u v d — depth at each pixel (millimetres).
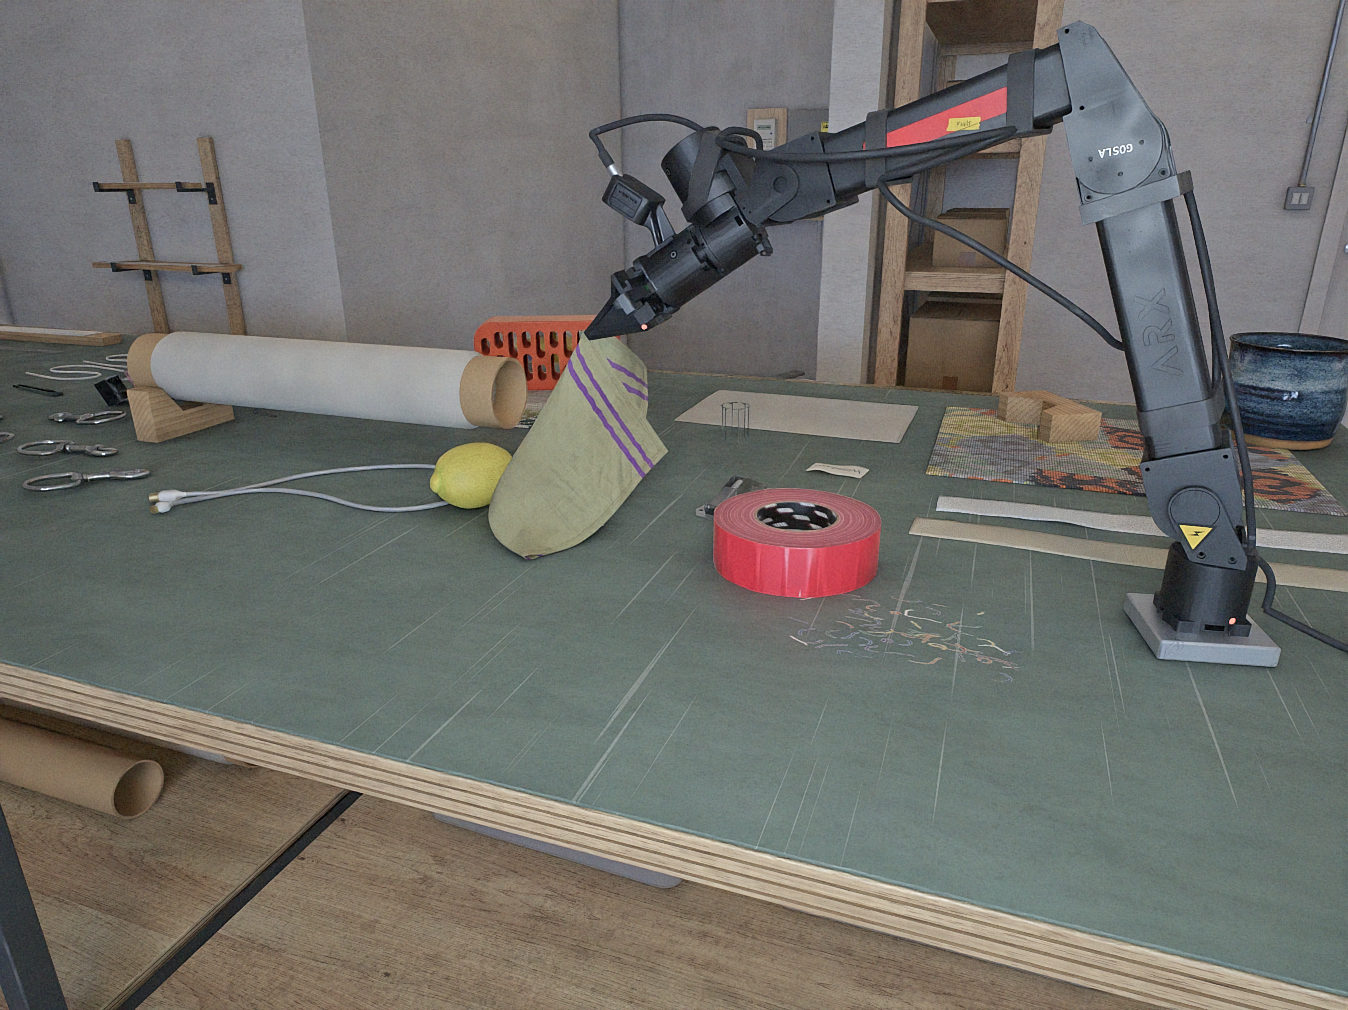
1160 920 446
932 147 635
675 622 747
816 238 5359
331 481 1099
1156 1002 440
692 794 539
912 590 801
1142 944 434
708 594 796
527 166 4540
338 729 605
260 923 1309
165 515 992
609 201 814
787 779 552
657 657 693
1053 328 4089
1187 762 566
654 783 549
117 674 674
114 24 3326
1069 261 3976
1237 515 647
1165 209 617
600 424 906
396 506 1014
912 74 2611
